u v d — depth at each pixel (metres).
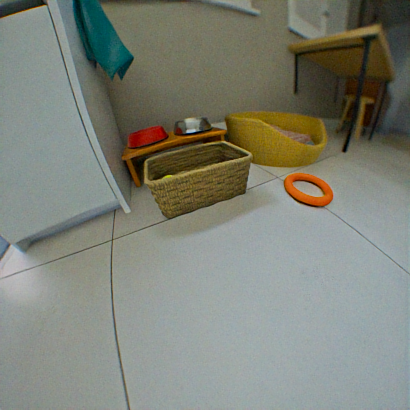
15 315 0.139
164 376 0.114
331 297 0.164
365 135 1.245
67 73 0.167
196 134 0.546
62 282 0.233
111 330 0.166
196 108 0.723
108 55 0.270
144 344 0.153
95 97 0.302
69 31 0.127
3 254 0.285
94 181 0.330
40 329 0.134
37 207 0.271
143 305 0.209
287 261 0.246
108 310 0.196
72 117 0.224
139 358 0.134
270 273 0.234
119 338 0.157
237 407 0.076
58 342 0.126
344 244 0.236
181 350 0.147
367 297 0.135
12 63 0.094
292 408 0.062
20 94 0.132
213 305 0.205
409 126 2.271
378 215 0.264
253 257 0.268
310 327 0.140
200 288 0.232
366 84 0.821
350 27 0.582
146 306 0.208
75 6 0.125
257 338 0.150
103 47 0.249
